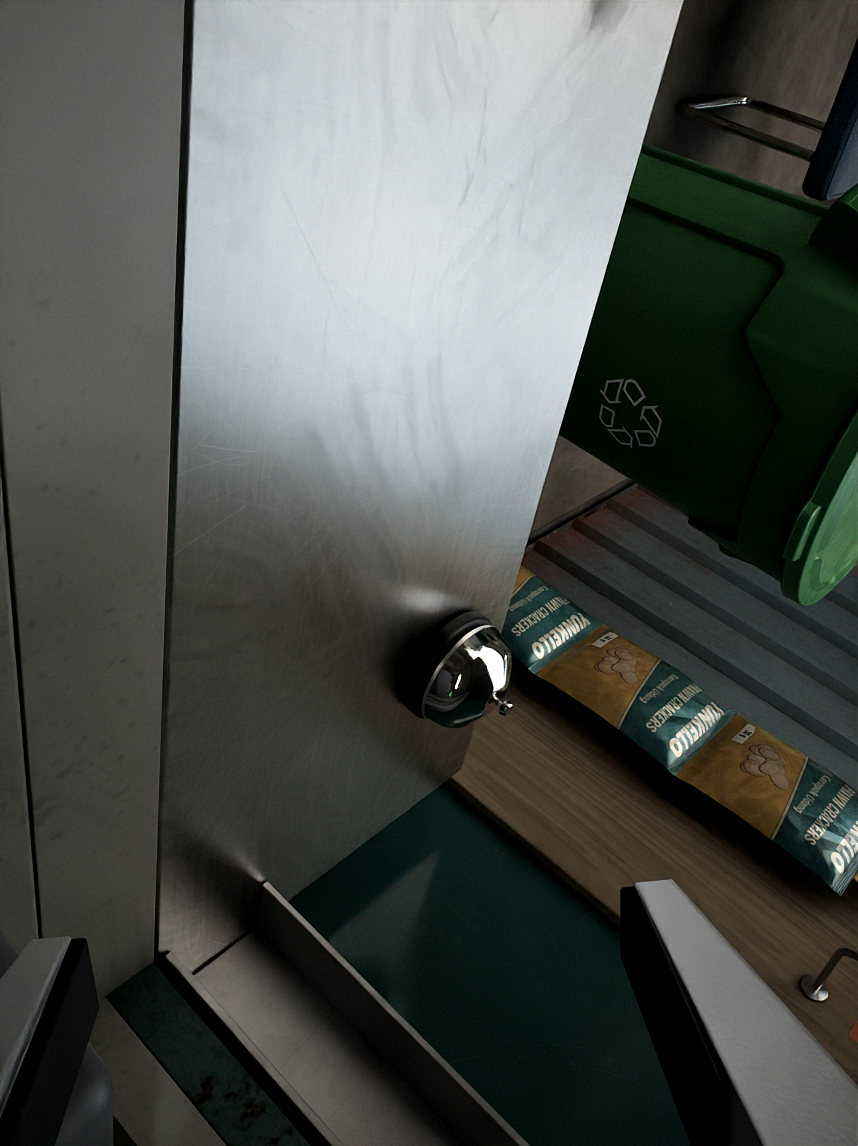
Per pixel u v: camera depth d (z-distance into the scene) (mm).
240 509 476
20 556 392
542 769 951
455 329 530
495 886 857
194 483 443
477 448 612
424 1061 633
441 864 865
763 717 2563
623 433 1944
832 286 1682
